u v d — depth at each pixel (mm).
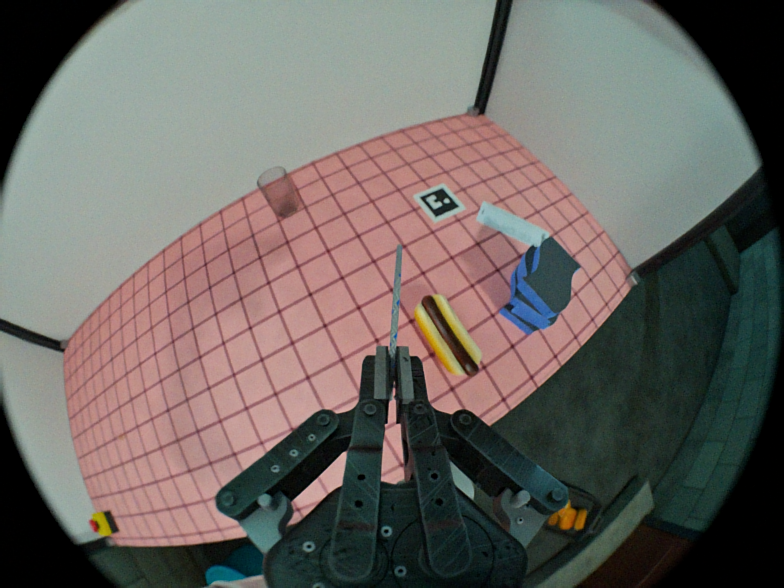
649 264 385
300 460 74
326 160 586
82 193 247
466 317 434
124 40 110
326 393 393
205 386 394
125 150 268
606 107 319
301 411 382
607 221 480
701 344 996
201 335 430
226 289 465
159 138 305
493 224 502
